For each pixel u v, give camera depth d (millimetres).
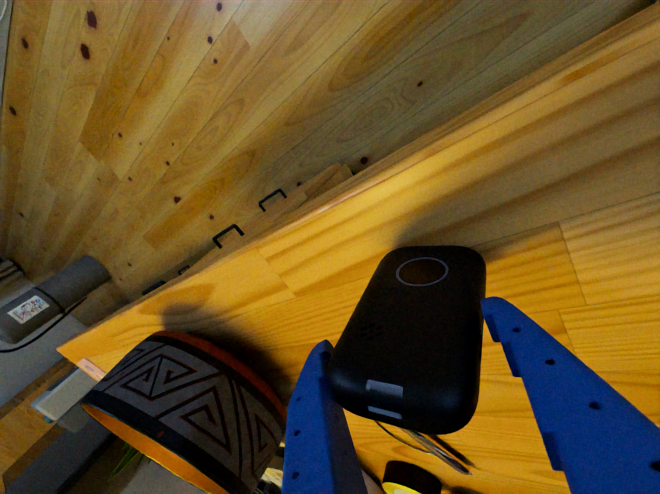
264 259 167
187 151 1095
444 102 697
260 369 264
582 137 82
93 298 2492
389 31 656
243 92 872
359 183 119
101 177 1399
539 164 89
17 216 2058
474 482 238
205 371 214
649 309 103
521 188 95
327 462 64
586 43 86
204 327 255
